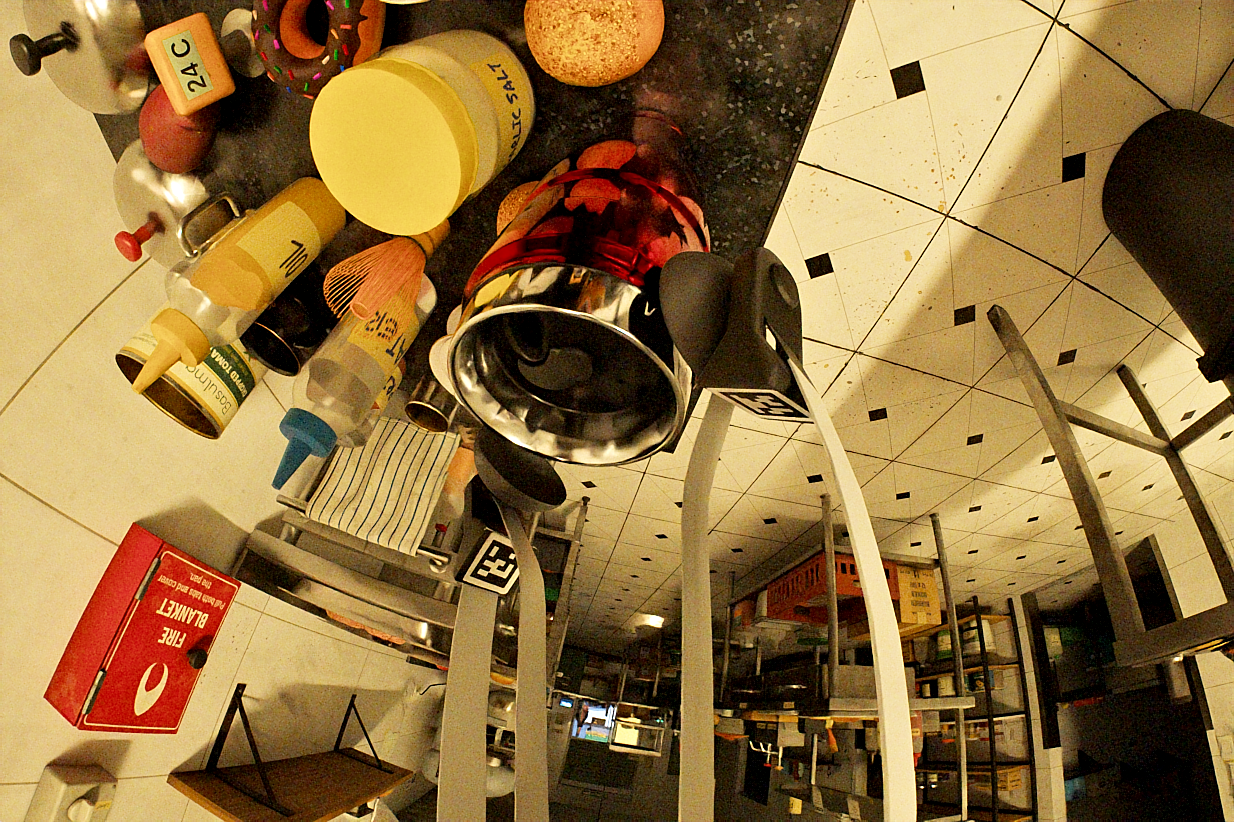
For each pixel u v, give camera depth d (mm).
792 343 95
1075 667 2597
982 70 534
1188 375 801
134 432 401
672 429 132
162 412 444
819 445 1468
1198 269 369
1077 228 671
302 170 296
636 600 3650
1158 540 1481
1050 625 2357
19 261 218
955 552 1990
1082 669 2577
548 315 130
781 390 73
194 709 490
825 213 845
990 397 1118
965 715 2502
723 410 94
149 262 382
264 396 655
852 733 3773
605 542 2584
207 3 184
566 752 6632
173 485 474
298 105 251
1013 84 528
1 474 222
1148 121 442
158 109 196
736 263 100
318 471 771
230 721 572
